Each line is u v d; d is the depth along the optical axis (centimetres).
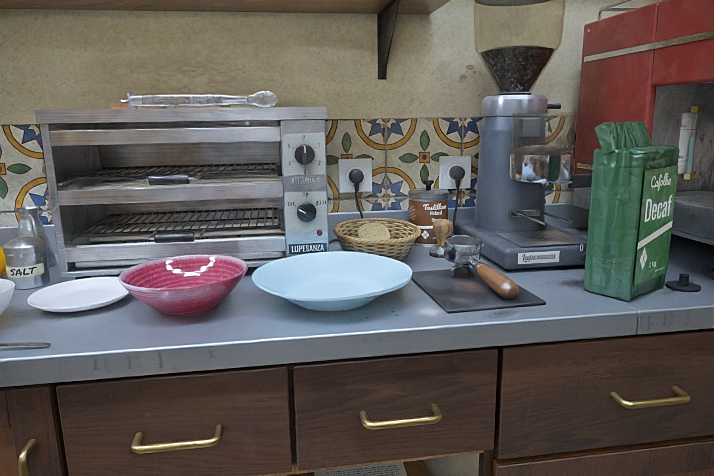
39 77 118.6
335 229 116.1
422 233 125.1
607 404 86.3
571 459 87.4
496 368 81.8
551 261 104.0
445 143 135.9
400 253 109.4
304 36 125.4
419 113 133.3
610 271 87.6
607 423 87.1
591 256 90.0
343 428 79.9
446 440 83.0
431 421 77.4
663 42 102.5
